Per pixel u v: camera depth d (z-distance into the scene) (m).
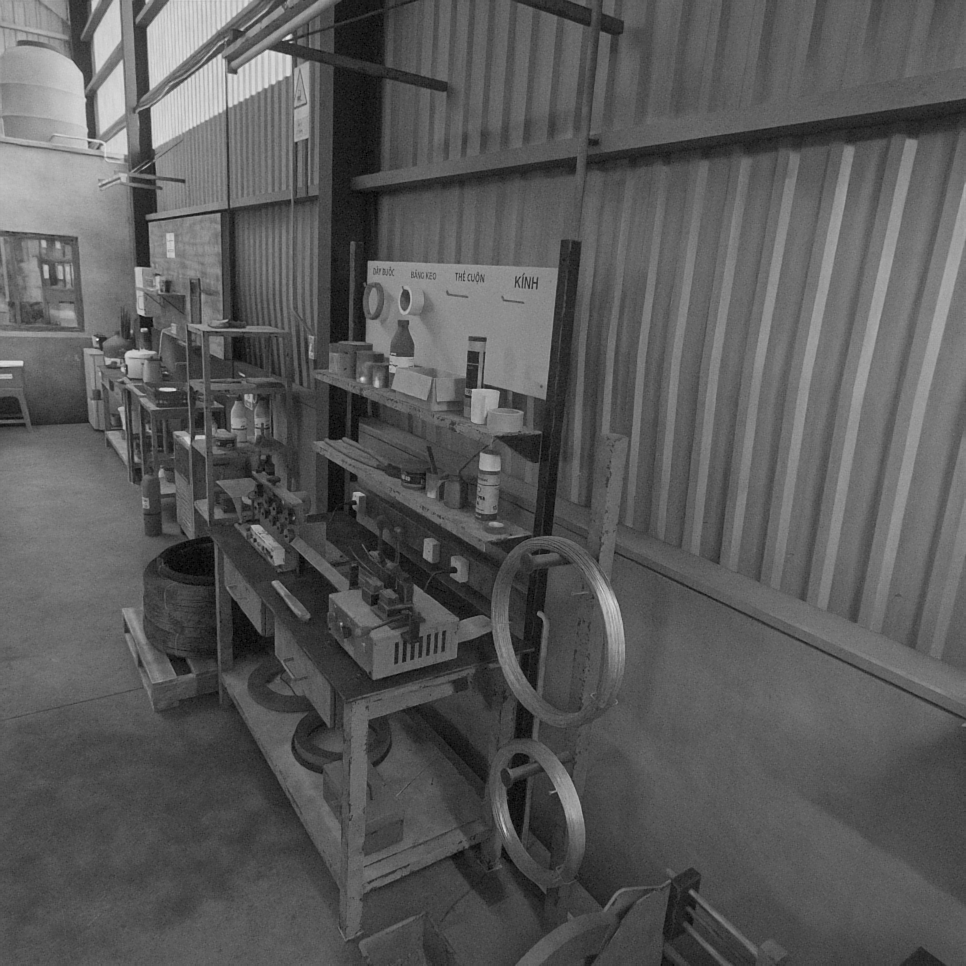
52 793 2.521
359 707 1.860
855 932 1.524
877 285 1.463
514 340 2.137
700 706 1.817
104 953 1.957
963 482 1.372
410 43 2.884
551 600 2.281
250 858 2.305
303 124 3.554
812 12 1.519
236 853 2.321
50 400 7.819
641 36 1.900
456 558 2.401
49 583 4.113
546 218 2.304
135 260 7.059
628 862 2.095
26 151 7.148
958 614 1.433
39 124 7.446
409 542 2.730
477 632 2.190
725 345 1.791
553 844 2.020
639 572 1.950
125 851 2.297
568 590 2.206
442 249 2.826
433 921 1.941
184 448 4.575
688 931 1.599
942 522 1.417
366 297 2.836
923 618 1.477
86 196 7.521
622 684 2.046
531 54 2.276
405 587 1.933
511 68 2.376
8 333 7.453
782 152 1.603
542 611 2.132
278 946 2.013
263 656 3.506
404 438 3.092
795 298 1.626
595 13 1.834
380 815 2.113
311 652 2.010
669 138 1.735
